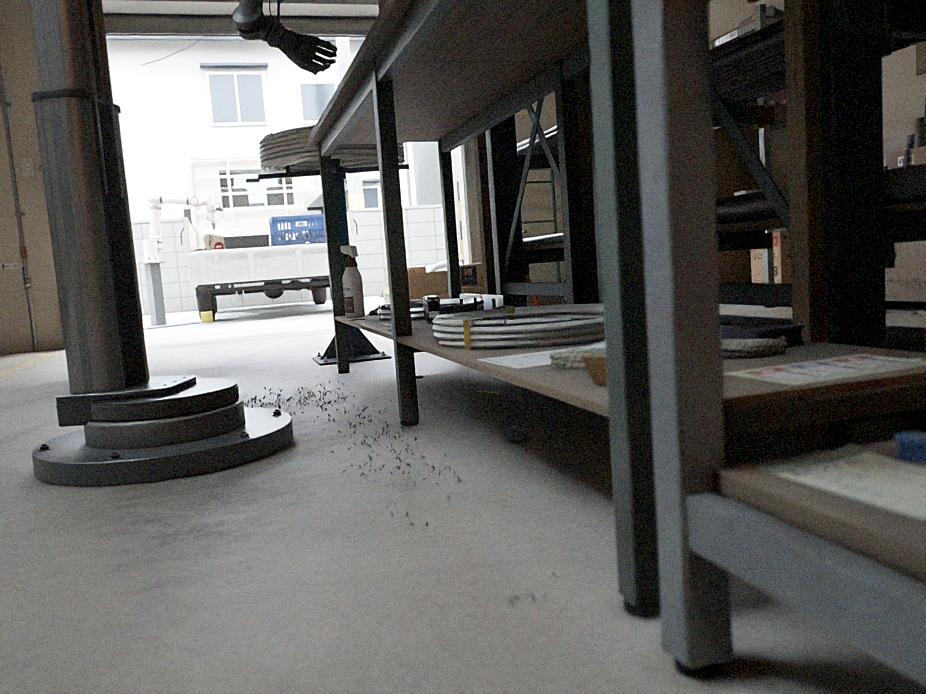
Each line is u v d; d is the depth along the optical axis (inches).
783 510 22.61
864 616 18.59
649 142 25.34
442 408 80.62
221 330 235.50
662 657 28.28
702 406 25.58
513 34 64.87
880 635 18.17
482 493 49.96
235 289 278.51
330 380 105.93
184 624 33.97
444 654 29.67
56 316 206.99
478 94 87.04
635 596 31.22
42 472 61.34
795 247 50.80
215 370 130.50
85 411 64.29
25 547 45.96
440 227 449.62
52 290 206.22
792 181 50.46
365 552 41.04
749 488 24.05
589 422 68.69
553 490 49.48
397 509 47.95
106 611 35.95
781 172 191.97
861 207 50.15
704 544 24.89
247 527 46.62
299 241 284.39
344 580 37.51
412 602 34.49
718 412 25.77
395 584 36.59
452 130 109.20
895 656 17.80
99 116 65.28
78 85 63.02
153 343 202.86
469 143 231.46
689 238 24.94
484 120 96.51
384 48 65.39
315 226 285.71
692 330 25.25
